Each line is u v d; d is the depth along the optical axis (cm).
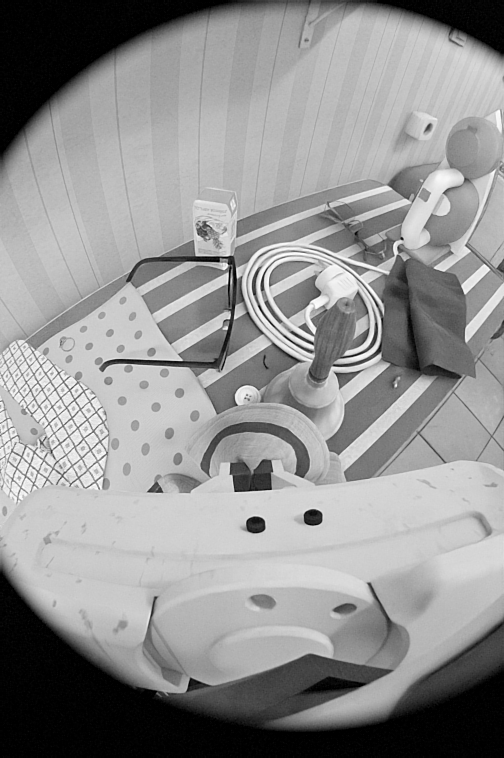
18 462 22.6
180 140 31.9
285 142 43.8
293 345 36.0
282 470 15.2
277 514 10.0
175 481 26.6
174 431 29.7
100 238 34.7
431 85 48.9
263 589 5.3
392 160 66.8
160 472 27.6
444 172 35.3
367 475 31.1
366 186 57.2
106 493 10.4
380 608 6.0
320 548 8.4
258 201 51.5
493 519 8.4
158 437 29.1
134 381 31.2
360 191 55.7
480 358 158.1
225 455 18.2
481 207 42.1
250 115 35.3
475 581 5.4
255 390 32.9
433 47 37.6
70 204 27.4
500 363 159.6
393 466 122.8
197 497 10.9
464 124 71.3
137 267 35.0
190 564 7.6
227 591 5.2
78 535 7.5
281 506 10.5
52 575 5.3
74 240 31.6
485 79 54.9
